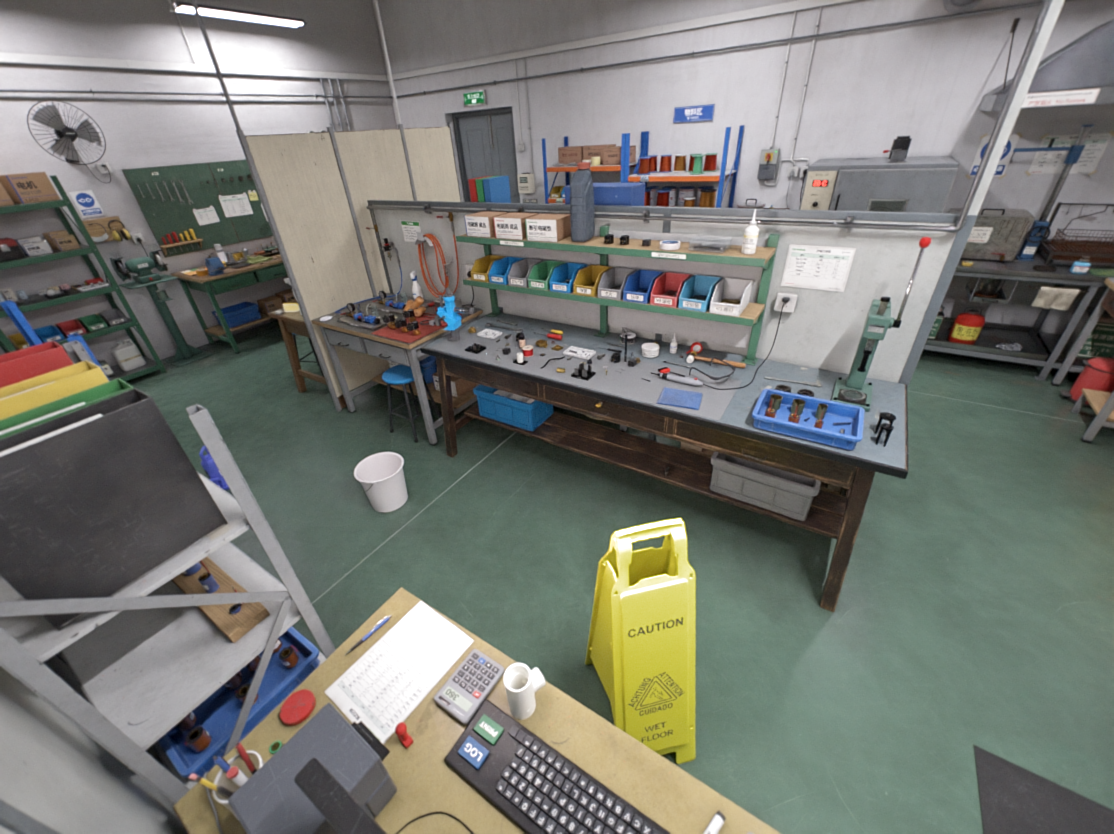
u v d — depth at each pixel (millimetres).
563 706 1024
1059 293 3166
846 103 3855
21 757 631
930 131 3661
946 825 1369
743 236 2140
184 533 910
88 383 936
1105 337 3233
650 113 4702
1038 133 3362
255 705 1276
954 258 1767
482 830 850
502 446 3171
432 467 3015
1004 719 1594
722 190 4230
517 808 863
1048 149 3184
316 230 3215
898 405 1886
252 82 4999
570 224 2481
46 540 738
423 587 2211
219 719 1250
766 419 1750
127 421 791
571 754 945
